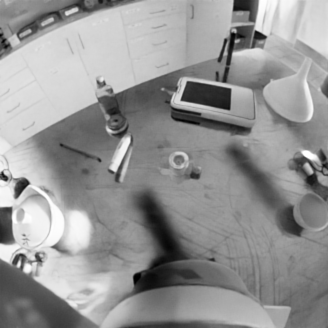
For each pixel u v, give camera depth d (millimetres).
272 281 202
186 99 373
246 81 437
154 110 399
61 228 252
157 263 239
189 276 61
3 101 1088
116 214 284
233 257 232
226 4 1342
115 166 302
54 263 243
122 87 1642
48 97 1315
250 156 318
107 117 401
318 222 217
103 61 1340
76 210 291
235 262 228
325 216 209
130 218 279
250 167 306
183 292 50
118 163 309
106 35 1175
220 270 87
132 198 297
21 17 989
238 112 343
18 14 949
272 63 488
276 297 186
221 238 250
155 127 372
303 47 2096
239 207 271
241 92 375
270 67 474
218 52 1834
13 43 941
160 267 100
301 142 323
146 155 338
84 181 320
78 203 298
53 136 389
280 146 323
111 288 222
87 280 229
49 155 360
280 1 1936
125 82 1615
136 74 1603
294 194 269
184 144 344
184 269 67
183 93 384
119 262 243
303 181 278
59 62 1150
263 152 320
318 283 177
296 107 337
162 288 55
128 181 314
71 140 376
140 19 1190
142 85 452
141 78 1667
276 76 448
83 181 320
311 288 177
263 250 230
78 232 271
